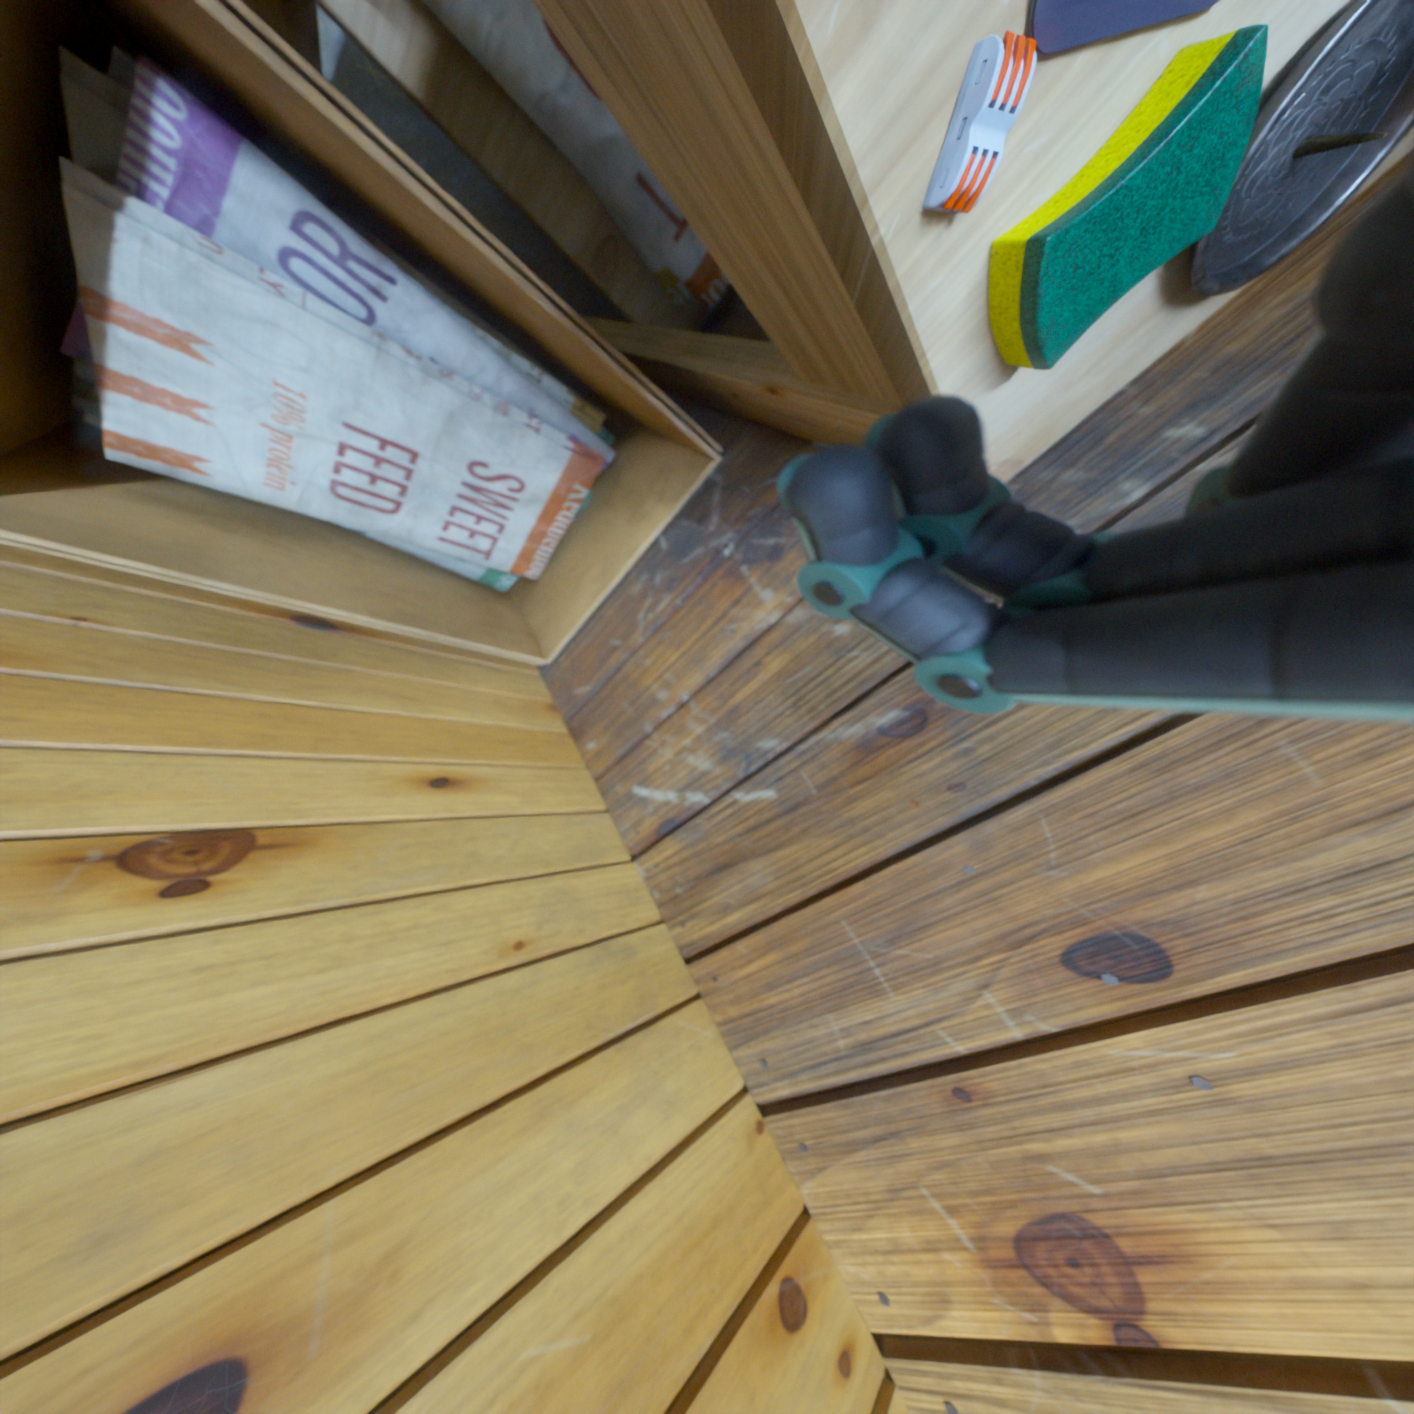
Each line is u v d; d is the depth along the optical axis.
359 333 0.426
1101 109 0.164
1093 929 0.247
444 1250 0.211
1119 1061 0.230
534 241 0.647
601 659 0.625
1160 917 0.231
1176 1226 0.208
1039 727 0.282
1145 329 0.255
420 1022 0.276
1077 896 0.254
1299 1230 0.188
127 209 0.328
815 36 0.125
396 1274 0.198
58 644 0.342
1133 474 0.277
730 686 0.458
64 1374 0.148
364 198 0.396
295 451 0.478
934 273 0.188
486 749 0.513
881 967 0.312
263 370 0.417
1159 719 0.249
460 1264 0.210
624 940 0.406
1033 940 0.262
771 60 0.134
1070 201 0.174
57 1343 0.152
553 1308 0.215
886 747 0.341
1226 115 0.160
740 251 0.251
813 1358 0.251
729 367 0.426
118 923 0.239
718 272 0.535
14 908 0.223
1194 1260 0.203
